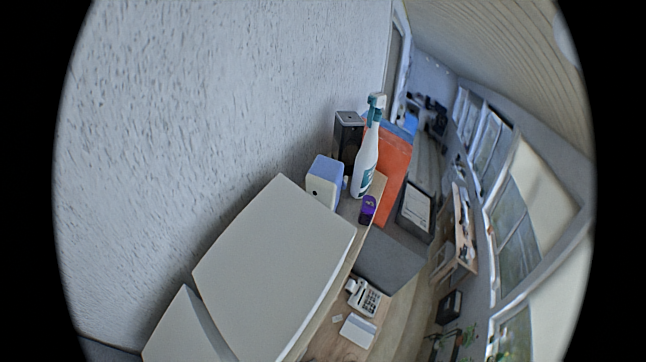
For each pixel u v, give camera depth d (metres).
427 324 1.333
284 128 0.352
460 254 1.196
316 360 0.638
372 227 0.761
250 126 0.262
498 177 0.947
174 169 0.136
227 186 0.257
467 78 2.264
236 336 0.139
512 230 0.505
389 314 1.534
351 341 0.749
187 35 0.073
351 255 0.374
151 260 0.092
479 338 0.391
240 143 0.255
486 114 1.459
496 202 1.027
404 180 0.976
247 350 0.131
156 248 0.108
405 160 0.518
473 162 2.132
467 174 2.180
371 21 0.495
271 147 0.337
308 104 0.396
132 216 0.054
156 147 0.093
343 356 0.683
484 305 0.580
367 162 0.409
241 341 0.137
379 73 0.869
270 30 0.197
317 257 0.238
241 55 0.178
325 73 0.402
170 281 0.137
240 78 0.198
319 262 0.233
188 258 0.189
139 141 0.057
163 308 0.103
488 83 0.983
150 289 0.078
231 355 0.147
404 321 1.441
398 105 2.849
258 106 0.260
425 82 4.378
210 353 0.102
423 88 4.563
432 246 2.124
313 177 0.362
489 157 1.399
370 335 0.756
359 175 0.432
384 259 0.816
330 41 0.353
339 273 0.344
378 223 0.743
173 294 0.141
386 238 0.735
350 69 0.518
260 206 0.286
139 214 0.070
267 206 0.288
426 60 3.875
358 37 0.467
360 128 0.443
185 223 0.176
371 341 0.736
